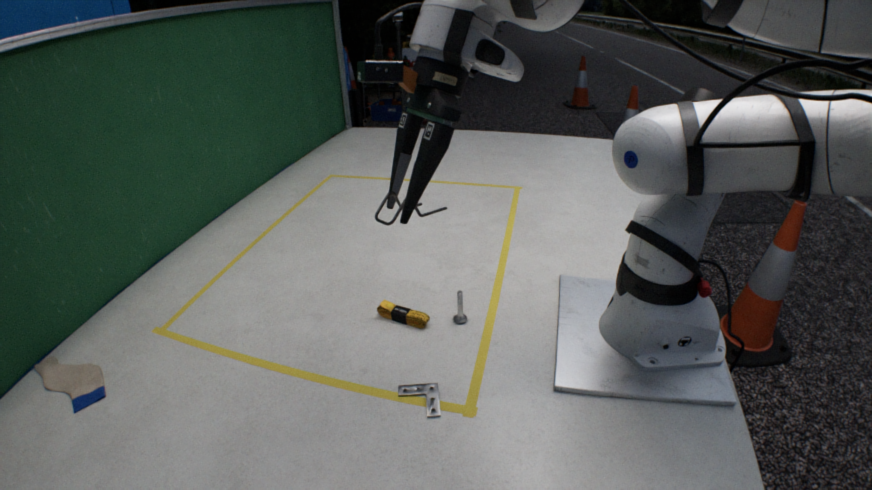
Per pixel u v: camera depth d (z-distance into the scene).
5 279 0.546
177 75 0.912
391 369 0.631
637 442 0.487
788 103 0.325
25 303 0.587
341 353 0.663
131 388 0.577
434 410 0.561
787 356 1.561
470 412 0.555
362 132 1.776
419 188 0.448
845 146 0.279
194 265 0.905
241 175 1.212
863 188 0.283
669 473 0.441
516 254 0.899
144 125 0.840
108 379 0.590
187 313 0.752
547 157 1.417
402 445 0.512
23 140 0.558
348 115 1.814
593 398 0.560
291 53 1.375
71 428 0.492
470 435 0.522
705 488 0.413
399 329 0.711
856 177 0.281
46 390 0.550
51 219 0.635
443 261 0.888
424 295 0.790
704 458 0.449
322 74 1.602
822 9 0.179
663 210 0.528
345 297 0.792
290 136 1.447
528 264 0.864
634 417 0.523
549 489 0.445
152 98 0.848
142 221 0.872
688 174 0.409
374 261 0.898
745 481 0.408
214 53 1.023
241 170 1.209
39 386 0.556
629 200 1.109
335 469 0.480
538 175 1.278
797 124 0.311
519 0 0.327
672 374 0.568
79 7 1.066
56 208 0.645
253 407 0.563
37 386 0.555
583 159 1.394
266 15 1.204
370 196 1.190
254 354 0.659
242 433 0.521
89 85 0.681
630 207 1.072
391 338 0.692
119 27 0.719
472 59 0.405
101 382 0.579
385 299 0.784
